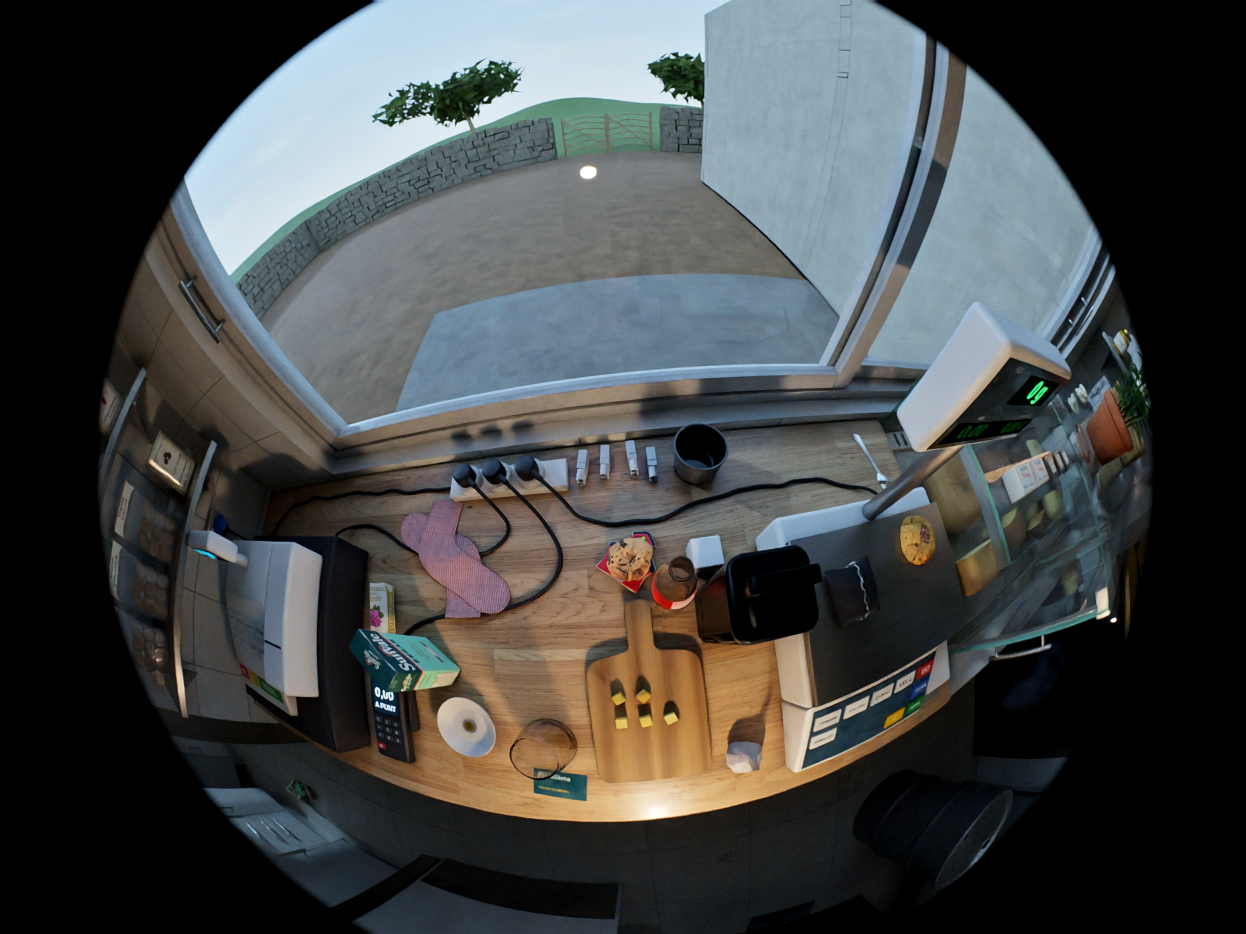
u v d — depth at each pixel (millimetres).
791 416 620
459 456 625
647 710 399
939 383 163
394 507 586
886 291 382
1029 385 114
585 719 406
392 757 316
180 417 245
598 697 412
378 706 362
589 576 516
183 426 259
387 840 590
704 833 776
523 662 451
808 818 729
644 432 625
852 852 514
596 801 333
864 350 510
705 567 462
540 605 496
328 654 344
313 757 775
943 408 163
